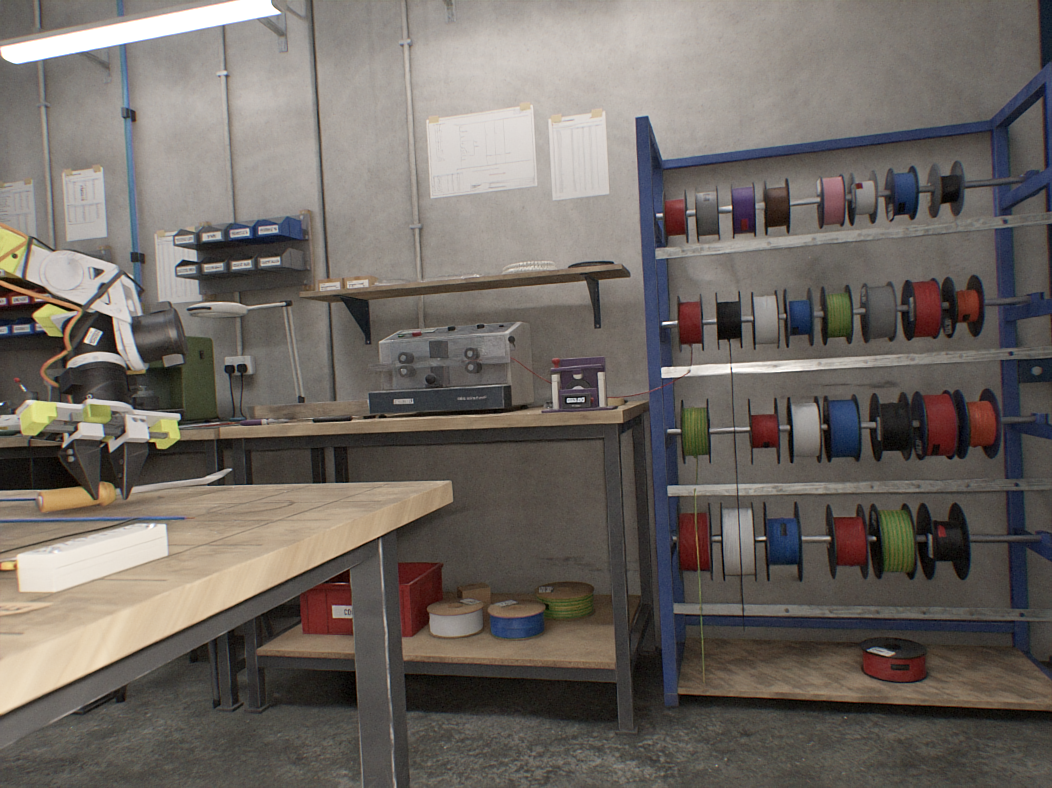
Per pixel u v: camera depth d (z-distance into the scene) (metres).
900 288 2.616
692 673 2.446
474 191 2.969
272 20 3.157
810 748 2.044
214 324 3.268
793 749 2.043
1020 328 2.532
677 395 2.808
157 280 3.330
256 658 2.466
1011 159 2.522
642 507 2.790
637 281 2.830
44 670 0.365
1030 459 2.537
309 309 3.157
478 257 2.975
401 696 0.861
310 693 2.604
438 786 1.952
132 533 0.522
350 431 2.327
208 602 0.480
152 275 3.335
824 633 2.710
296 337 3.176
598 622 2.549
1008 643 2.570
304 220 3.108
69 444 0.808
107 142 3.369
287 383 3.193
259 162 3.192
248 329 3.229
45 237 3.465
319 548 0.610
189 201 3.279
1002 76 2.521
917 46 2.579
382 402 2.444
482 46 2.945
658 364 2.322
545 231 2.908
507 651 2.320
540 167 2.905
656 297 2.318
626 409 2.206
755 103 2.710
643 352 2.833
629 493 2.862
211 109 3.239
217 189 3.244
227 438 2.432
